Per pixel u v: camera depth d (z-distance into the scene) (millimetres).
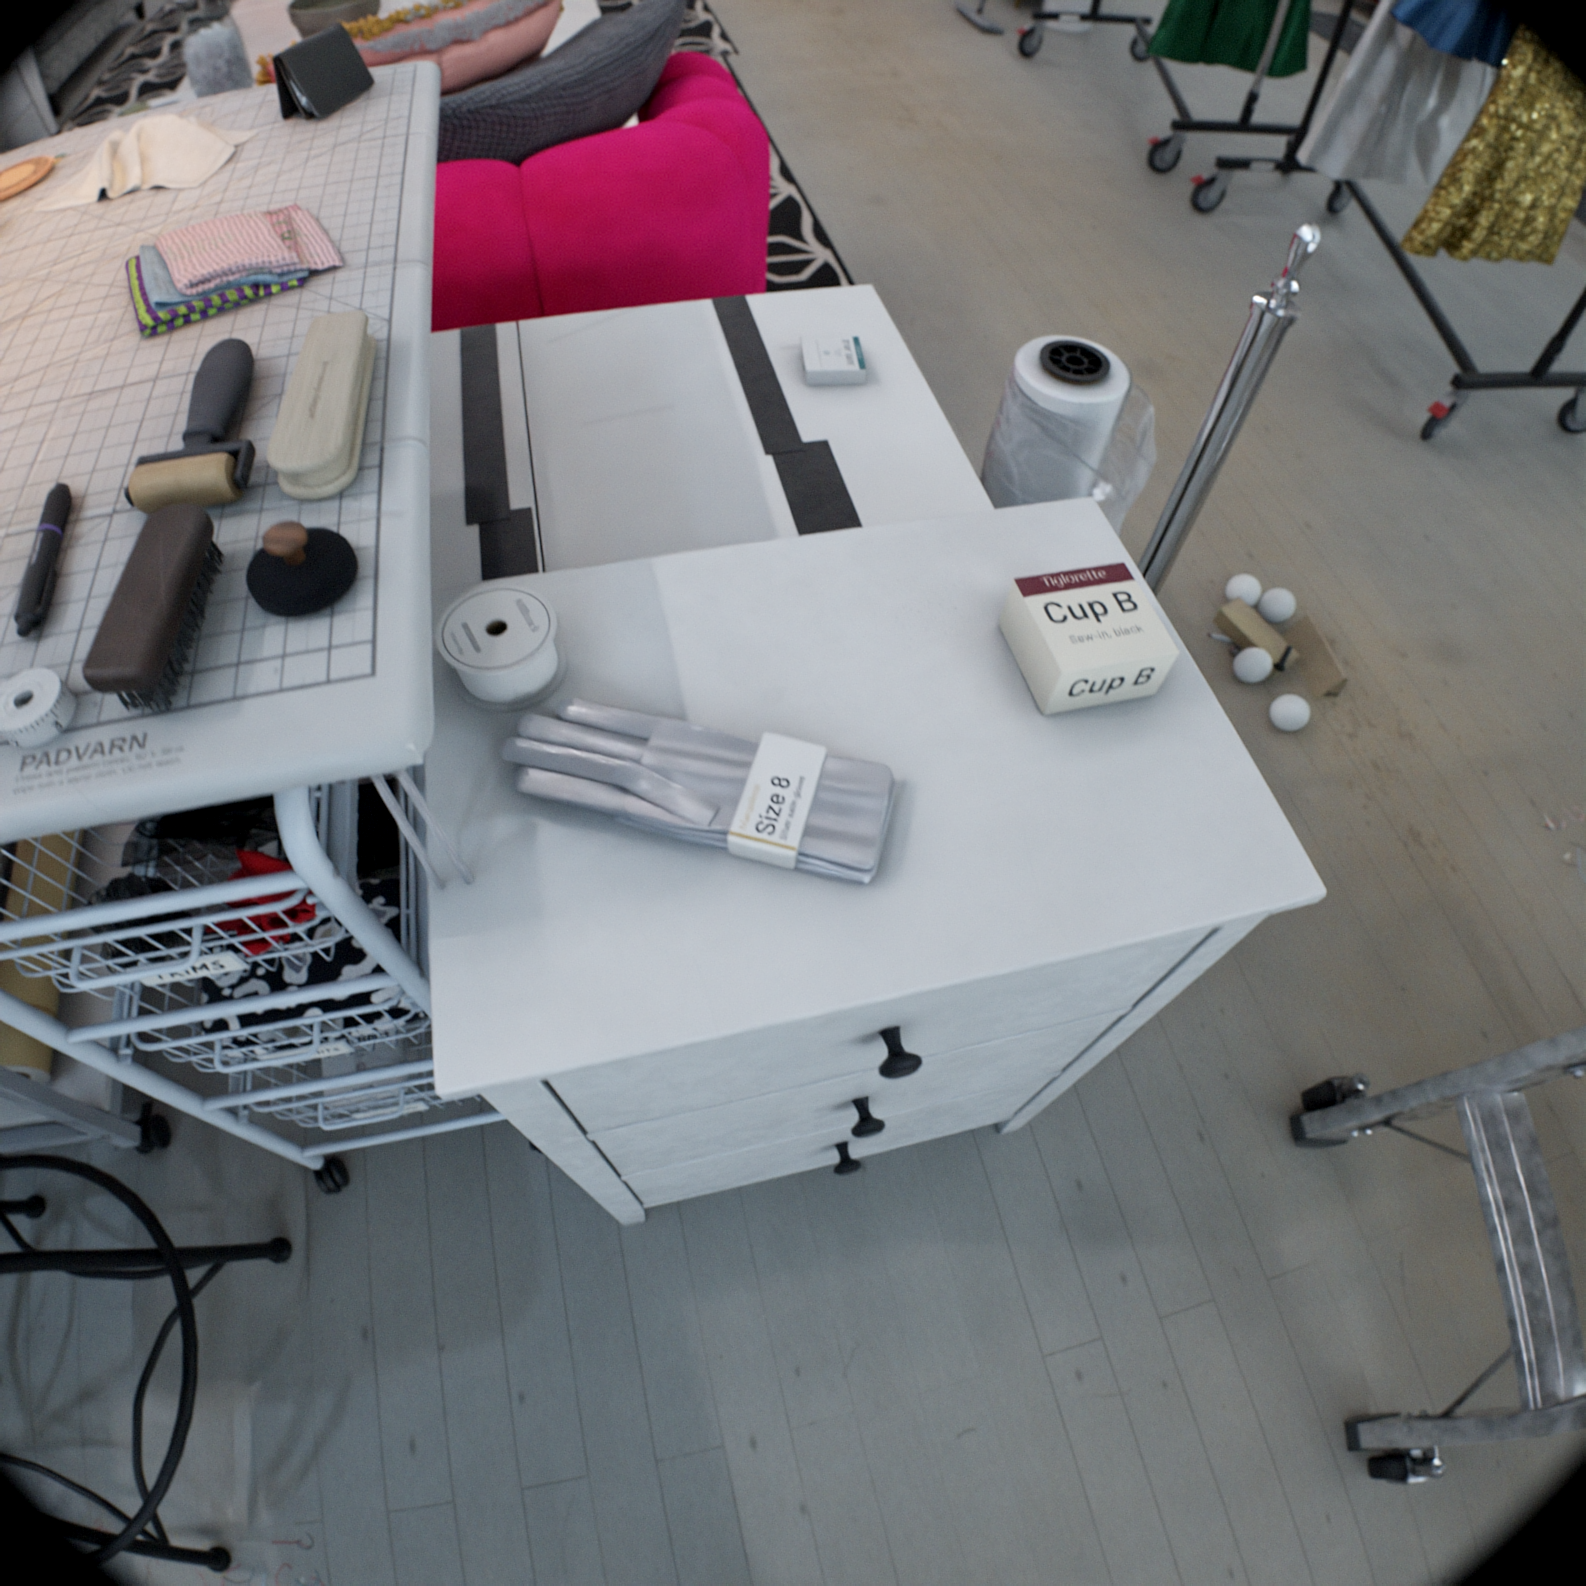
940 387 2194
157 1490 781
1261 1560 965
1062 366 1128
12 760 439
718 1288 1138
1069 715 664
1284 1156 1242
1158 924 575
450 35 1514
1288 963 1404
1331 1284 1147
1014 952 562
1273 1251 1171
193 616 485
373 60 1457
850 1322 1120
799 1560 972
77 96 3477
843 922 569
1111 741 652
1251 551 1919
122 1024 692
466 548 947
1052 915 576
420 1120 1236
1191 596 1836
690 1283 1140
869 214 2685
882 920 570
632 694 661
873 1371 1089
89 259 727
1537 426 2273
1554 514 2063
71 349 646
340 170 812
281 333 652
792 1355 1097
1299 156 2310
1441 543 1971
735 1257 1159
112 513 541
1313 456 2118
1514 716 1700
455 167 1403
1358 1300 1134
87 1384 1017
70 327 664
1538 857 1523
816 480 1022
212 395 568
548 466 1022
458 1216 1171
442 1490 995
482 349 1145
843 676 677
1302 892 590
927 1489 1017
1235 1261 1165
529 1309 1114
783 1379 1082
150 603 450
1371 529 1982
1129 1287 1147
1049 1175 1225
